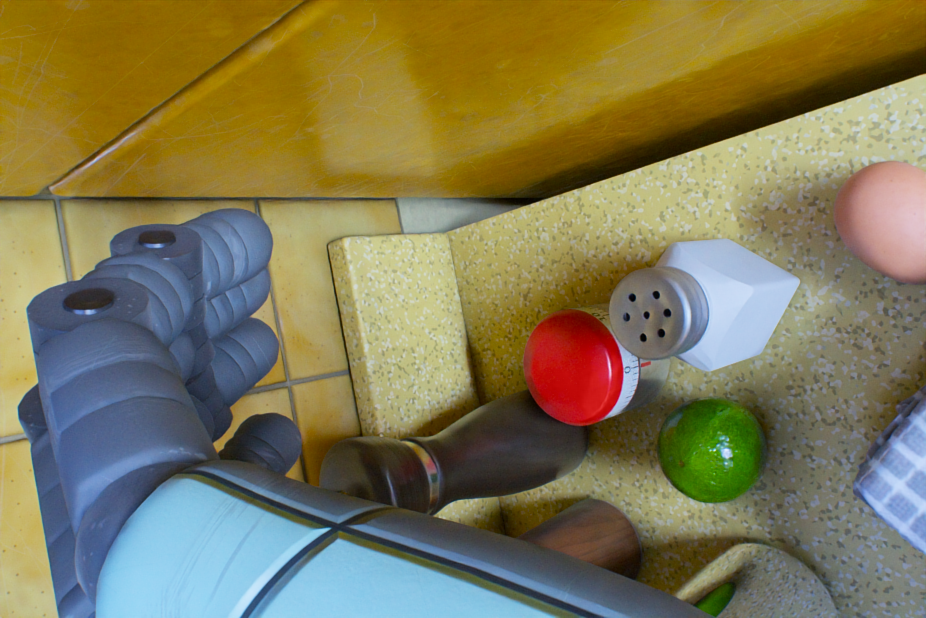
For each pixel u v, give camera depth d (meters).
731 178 0.419
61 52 0.220
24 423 0.114
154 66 0.240
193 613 0.063
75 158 0.311
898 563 0.382
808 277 0.397
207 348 0.146
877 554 0.388
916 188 0.331
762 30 0.317
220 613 0.062
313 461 0.472
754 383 0.421
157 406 0.084
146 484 0.074
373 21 0.239
